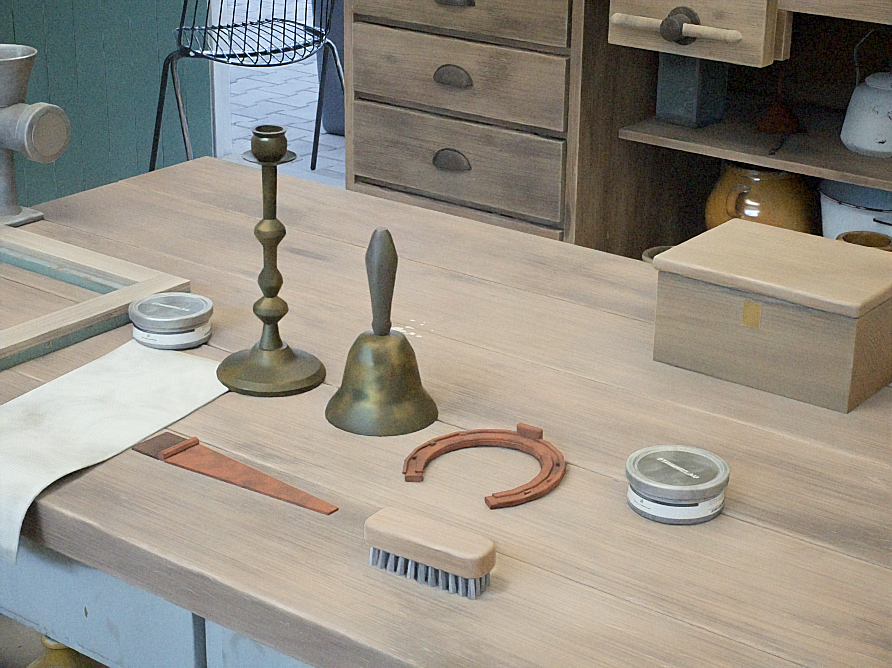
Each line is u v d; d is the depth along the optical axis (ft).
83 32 15.054
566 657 3.776
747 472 4.647
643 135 11.684
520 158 11.712
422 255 6.291
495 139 11.796
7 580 4.866
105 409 4.957
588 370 5.299
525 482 4.575
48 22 14.730
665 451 4.524
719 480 4.357
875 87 11.158
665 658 3.777
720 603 4.002
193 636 4.419
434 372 5.266
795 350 5.056
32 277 6.016
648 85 11.976
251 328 5.589
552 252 6.341
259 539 4.260
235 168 7.319
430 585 4.056
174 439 4.775
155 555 4.201
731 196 11.838
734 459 4.721
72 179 15.350
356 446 4.770
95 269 5.900
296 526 4.326
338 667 3.904
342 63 17.391
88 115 15.320
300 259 6.235
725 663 3.762
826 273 5.115
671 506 4.343
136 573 4.269
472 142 11.925
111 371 5.220
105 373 5.204
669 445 4.547
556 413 4.993
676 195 12.666
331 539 4.265
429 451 4.686
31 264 6.061
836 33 12.232
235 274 6.078
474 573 3.970
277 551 4.205
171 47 15.903
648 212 12.392
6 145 6.379
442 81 11.820
